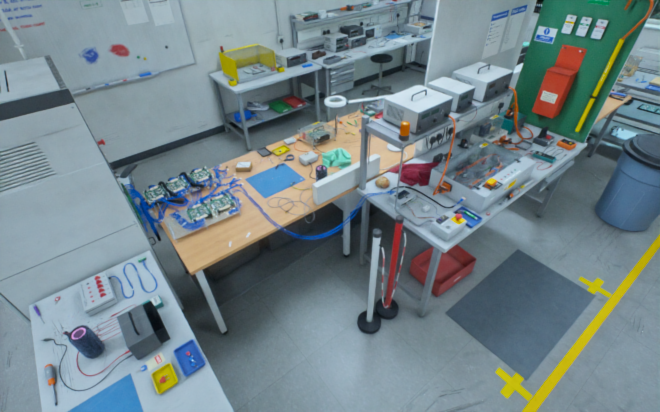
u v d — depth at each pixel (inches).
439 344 92.58
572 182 144.52
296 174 100.24
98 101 145.92
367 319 95.94
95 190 66.89
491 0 89.45
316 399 83.07
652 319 96.12
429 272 86.39
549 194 122.00
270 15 172.70
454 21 84.60
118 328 64.07
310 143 110.33
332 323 98.35
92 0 128.21
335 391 84.32
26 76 60.97
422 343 92.95
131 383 56.33
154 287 71.04
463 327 95.98
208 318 100.86
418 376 86.41
